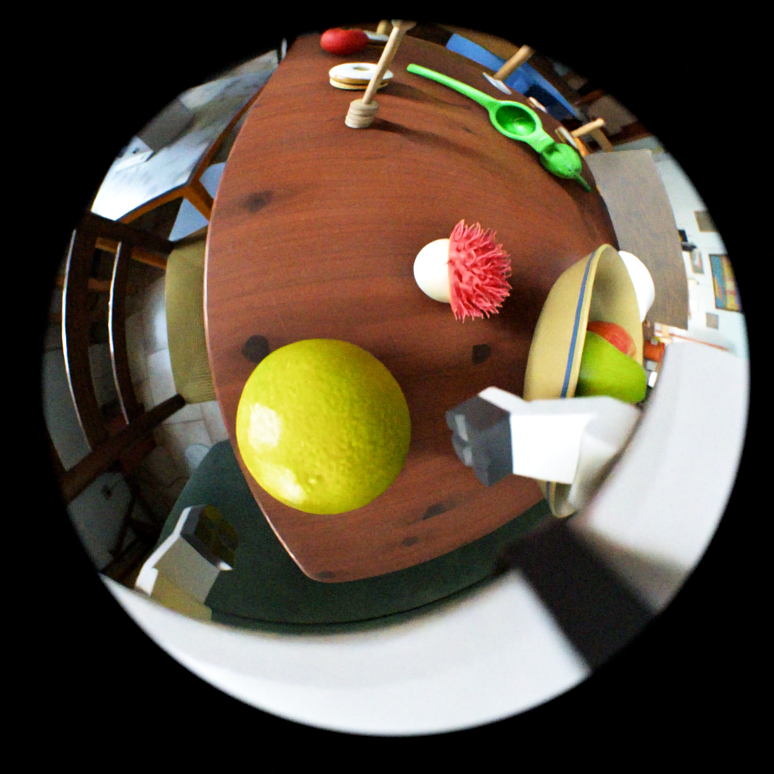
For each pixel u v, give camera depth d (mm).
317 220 103
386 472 74
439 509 172
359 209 109
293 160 85
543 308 124
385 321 128
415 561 183
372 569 169
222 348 102
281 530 133
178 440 676
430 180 115
